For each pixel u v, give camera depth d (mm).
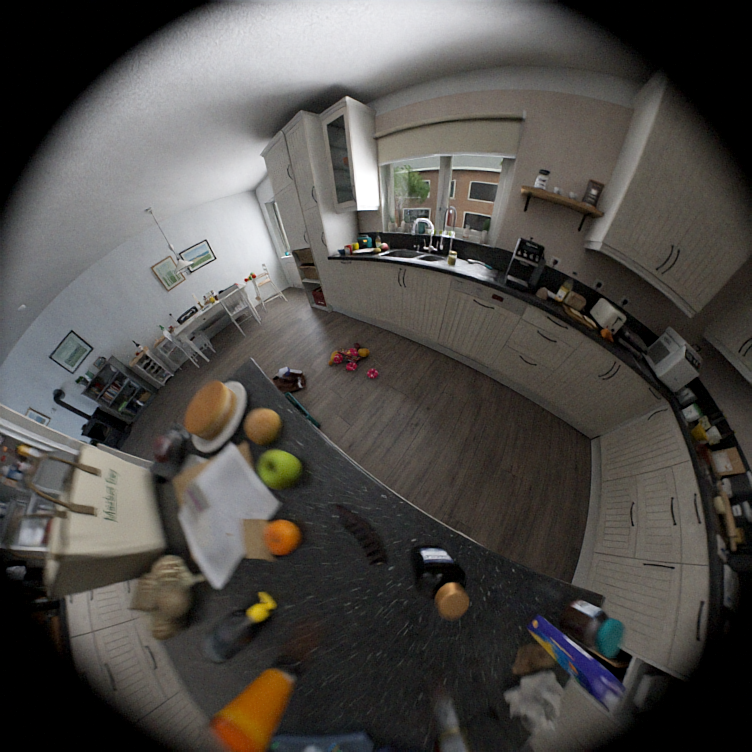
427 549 177
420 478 1026
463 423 1243
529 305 789
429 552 166
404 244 1455
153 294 1138
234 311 2031
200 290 1889
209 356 2093
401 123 437
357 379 1559
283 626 96
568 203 351
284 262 2942
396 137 554
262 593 125
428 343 1751
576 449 948
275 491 253
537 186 402
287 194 1005
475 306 1066
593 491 671
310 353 1830
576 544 504
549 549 563
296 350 1888
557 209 465
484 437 1156
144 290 968
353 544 204
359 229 1566
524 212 635
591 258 514
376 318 1867
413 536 209
